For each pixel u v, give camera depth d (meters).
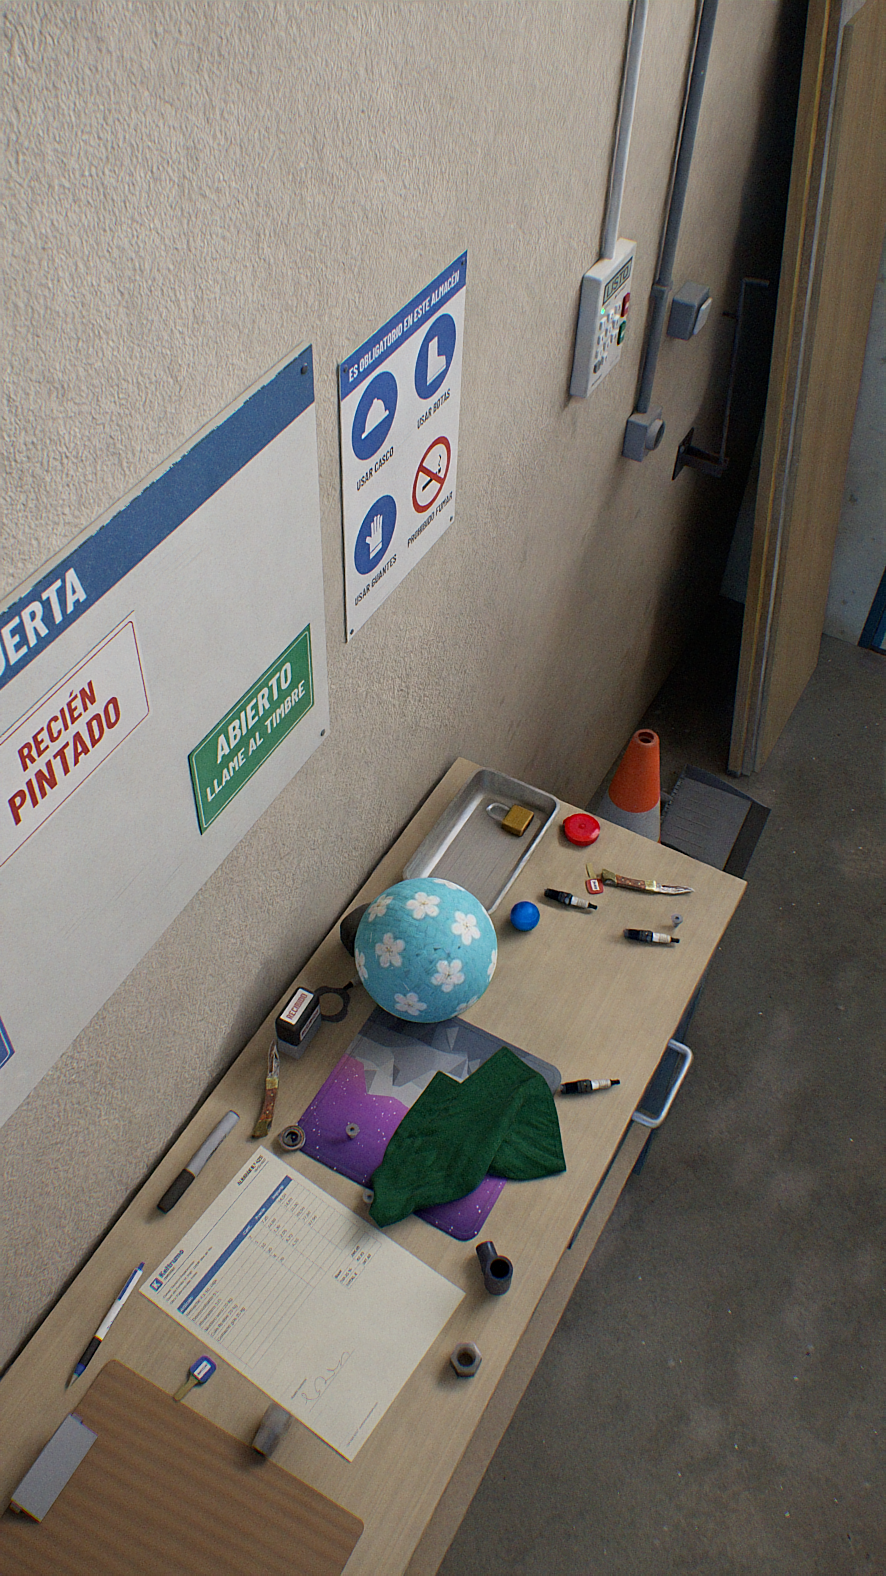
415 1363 1.447
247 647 1.283
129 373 0.977
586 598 2.380
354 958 1.783
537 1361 2.066
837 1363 2.306
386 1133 1.619
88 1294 1.488
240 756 1.358
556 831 1.932
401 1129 1.622
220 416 1.097
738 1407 2.255
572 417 1.918
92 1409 1.406
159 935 1.356
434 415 1.481
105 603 1.044
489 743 2.189
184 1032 1.535
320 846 1.690
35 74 0.789
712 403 2.661
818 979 2.812
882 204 2.551
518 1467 2.187
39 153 0.816
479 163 1.346
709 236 2.182
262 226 1.054
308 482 1.263
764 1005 2.768
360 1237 1.536
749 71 2.028
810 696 3.355
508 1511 2.145
